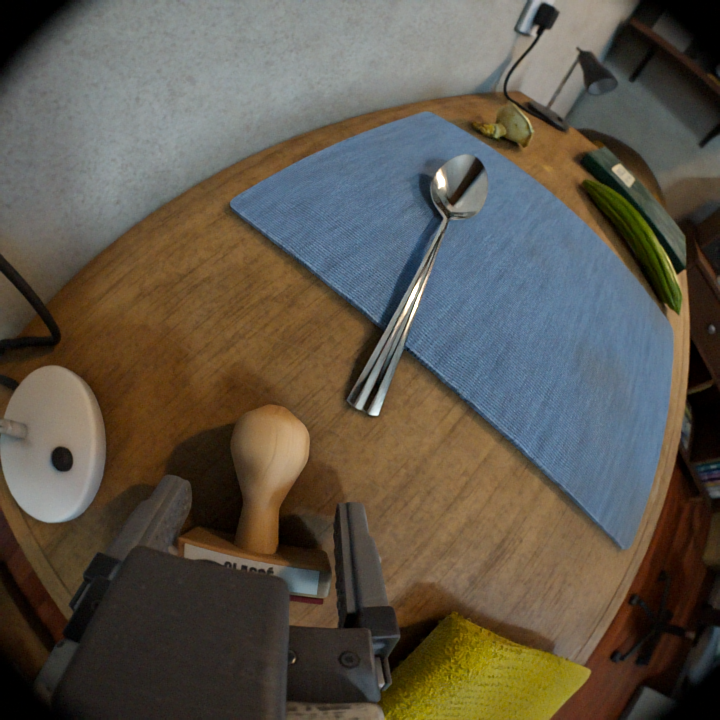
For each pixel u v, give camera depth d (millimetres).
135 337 138
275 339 152
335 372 151
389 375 148
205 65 109
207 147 164
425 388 157
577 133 386
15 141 58
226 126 161
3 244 84
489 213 209
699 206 656
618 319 203
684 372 218
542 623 120
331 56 161
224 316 151
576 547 139
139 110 104
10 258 92
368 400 146
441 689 79
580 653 113
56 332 112
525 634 117
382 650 61
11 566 491
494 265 190
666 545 963
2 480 91
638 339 203
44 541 89
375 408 145
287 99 176
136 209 157
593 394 172
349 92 209
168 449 125
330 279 164
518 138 258
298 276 166
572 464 152
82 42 50
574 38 327
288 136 212
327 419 143
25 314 122
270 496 106
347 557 88
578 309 194
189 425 130
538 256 204
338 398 147
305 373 149
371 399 146
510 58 296
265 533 102
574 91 658
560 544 139
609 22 328
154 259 155
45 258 116
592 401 170
